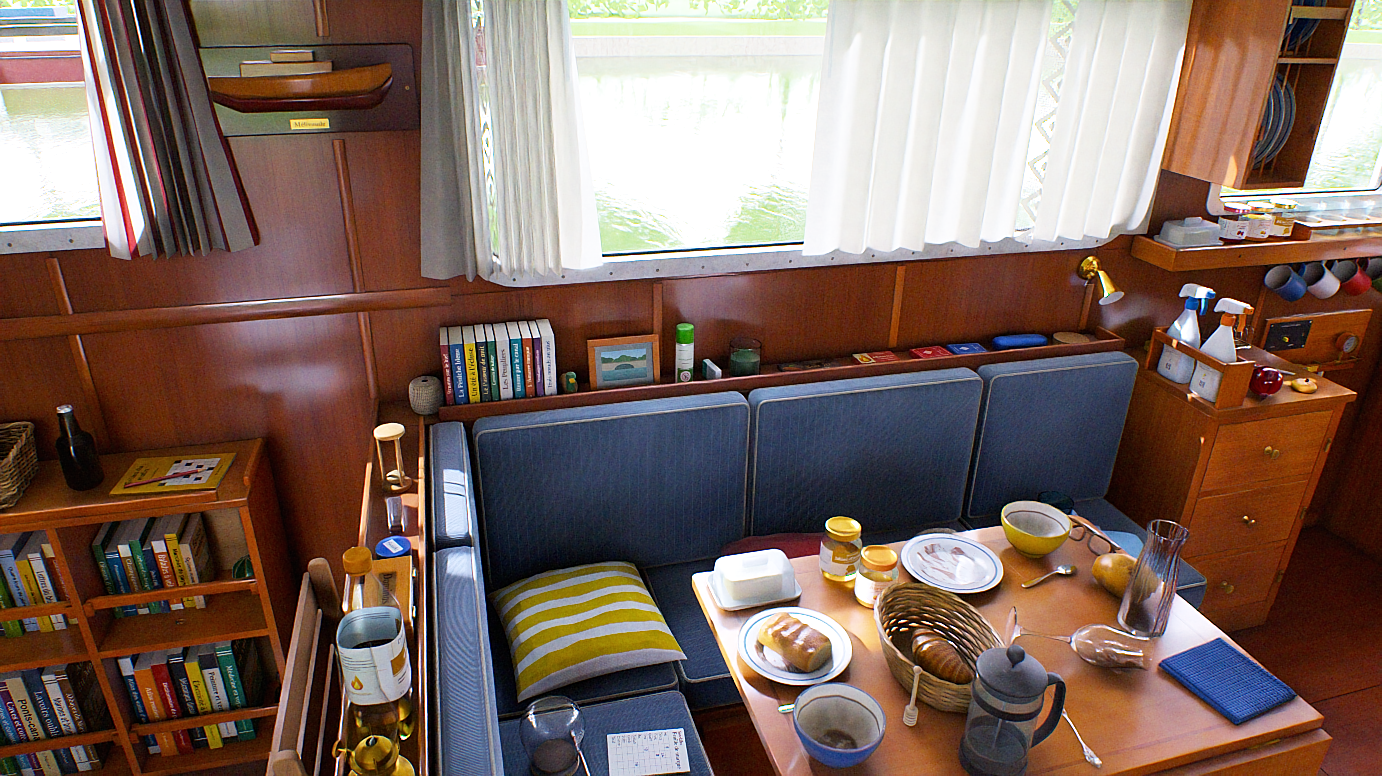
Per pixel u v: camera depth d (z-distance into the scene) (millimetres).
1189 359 2325
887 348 2366
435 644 1302
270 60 1698
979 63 2073
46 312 1789
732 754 1960
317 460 2076
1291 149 2158
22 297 1765
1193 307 2297
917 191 2154
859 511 2280
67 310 1794
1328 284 2569
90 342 1835
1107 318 2522
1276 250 2377
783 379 2155
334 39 1726
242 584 1885
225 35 1673
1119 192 2345
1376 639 2611
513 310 2052
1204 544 2434
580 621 1855
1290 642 2600
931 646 1444
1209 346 2240
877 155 2113
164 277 1822
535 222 1958
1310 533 3129
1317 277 2643
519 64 1772
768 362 2288
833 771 1282
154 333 1863
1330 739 1365
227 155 1742
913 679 1382
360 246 1902
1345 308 2764
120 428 1925
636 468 2051
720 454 2096
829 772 1280
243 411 1982
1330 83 2043
